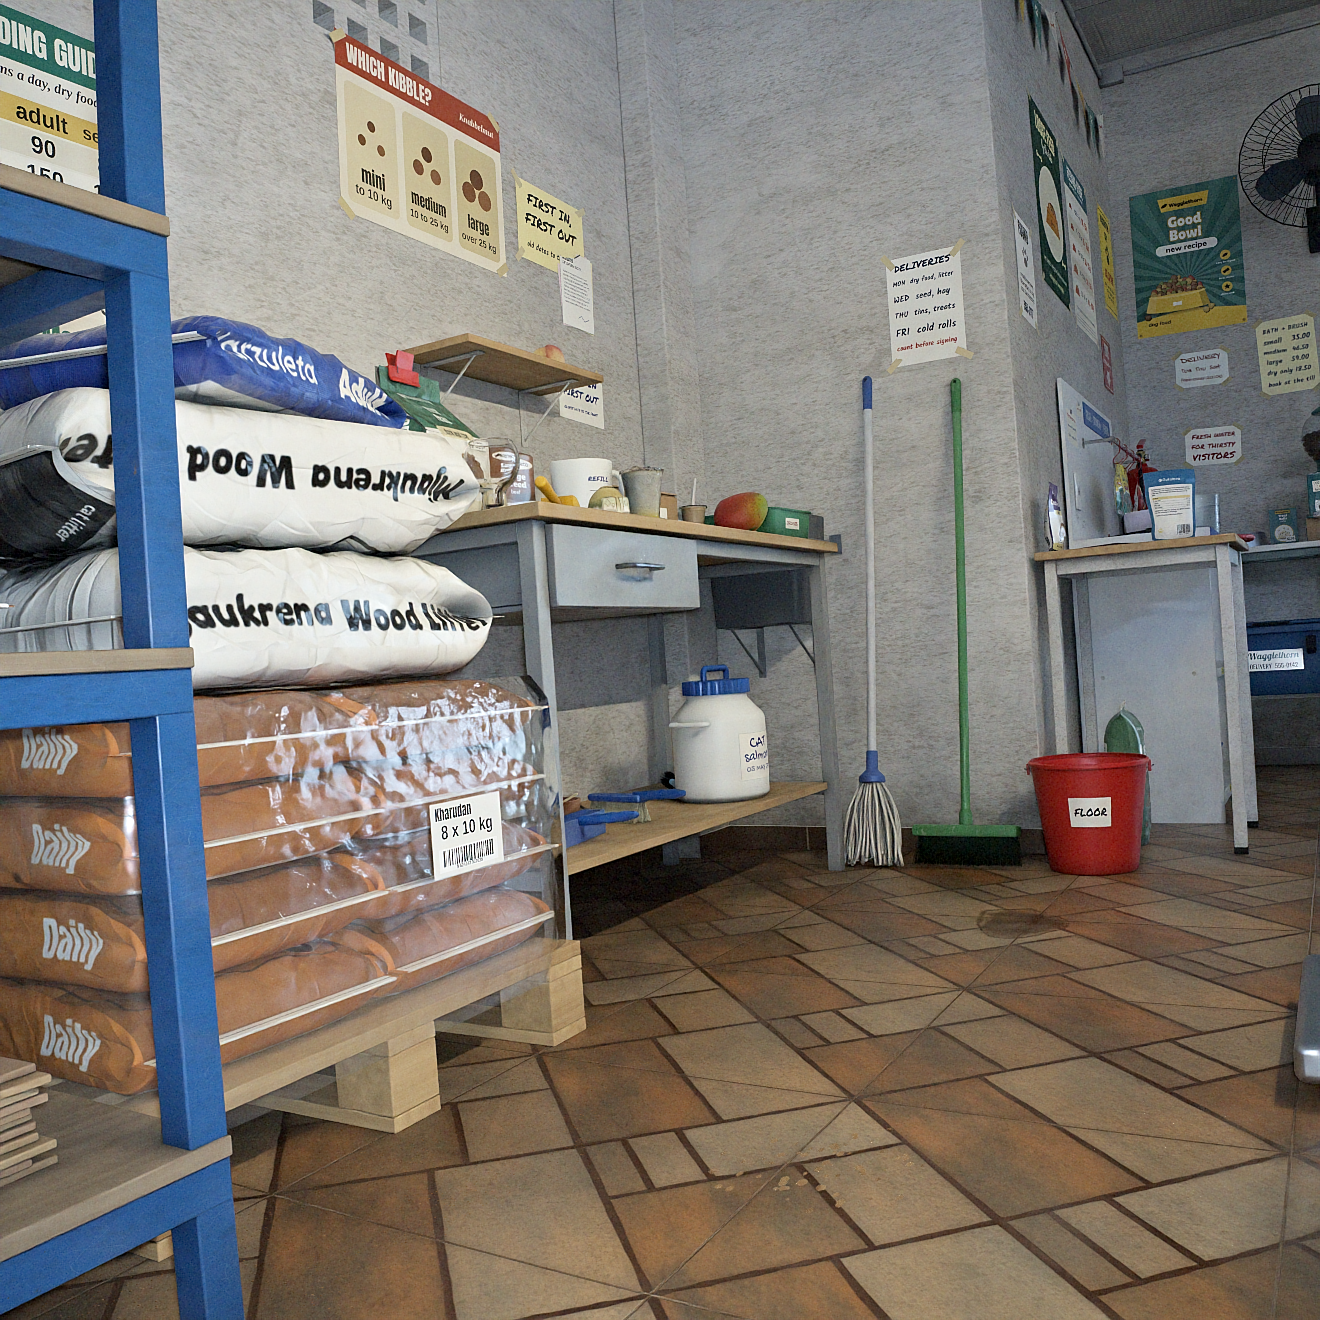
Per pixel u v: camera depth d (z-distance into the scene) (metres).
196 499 1.392
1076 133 4.209
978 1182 1.225
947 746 3.182
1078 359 3.909
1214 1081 1.445
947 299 3.133
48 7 1.855
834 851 3.040
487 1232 1.190
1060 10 4.122
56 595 1.348
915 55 3.154
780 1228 1.158
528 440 2.940
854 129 3.252
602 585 2.110
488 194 2.850
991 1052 1.616
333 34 2.416
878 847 3.020
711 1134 1.405
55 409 1.283
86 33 1.914
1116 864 2.730
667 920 2.598
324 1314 1.046
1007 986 1.920
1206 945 2.069
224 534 1.446
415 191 2.617
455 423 2.327
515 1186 1.295
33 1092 0.938
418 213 2.623
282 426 1.497
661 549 2.299
